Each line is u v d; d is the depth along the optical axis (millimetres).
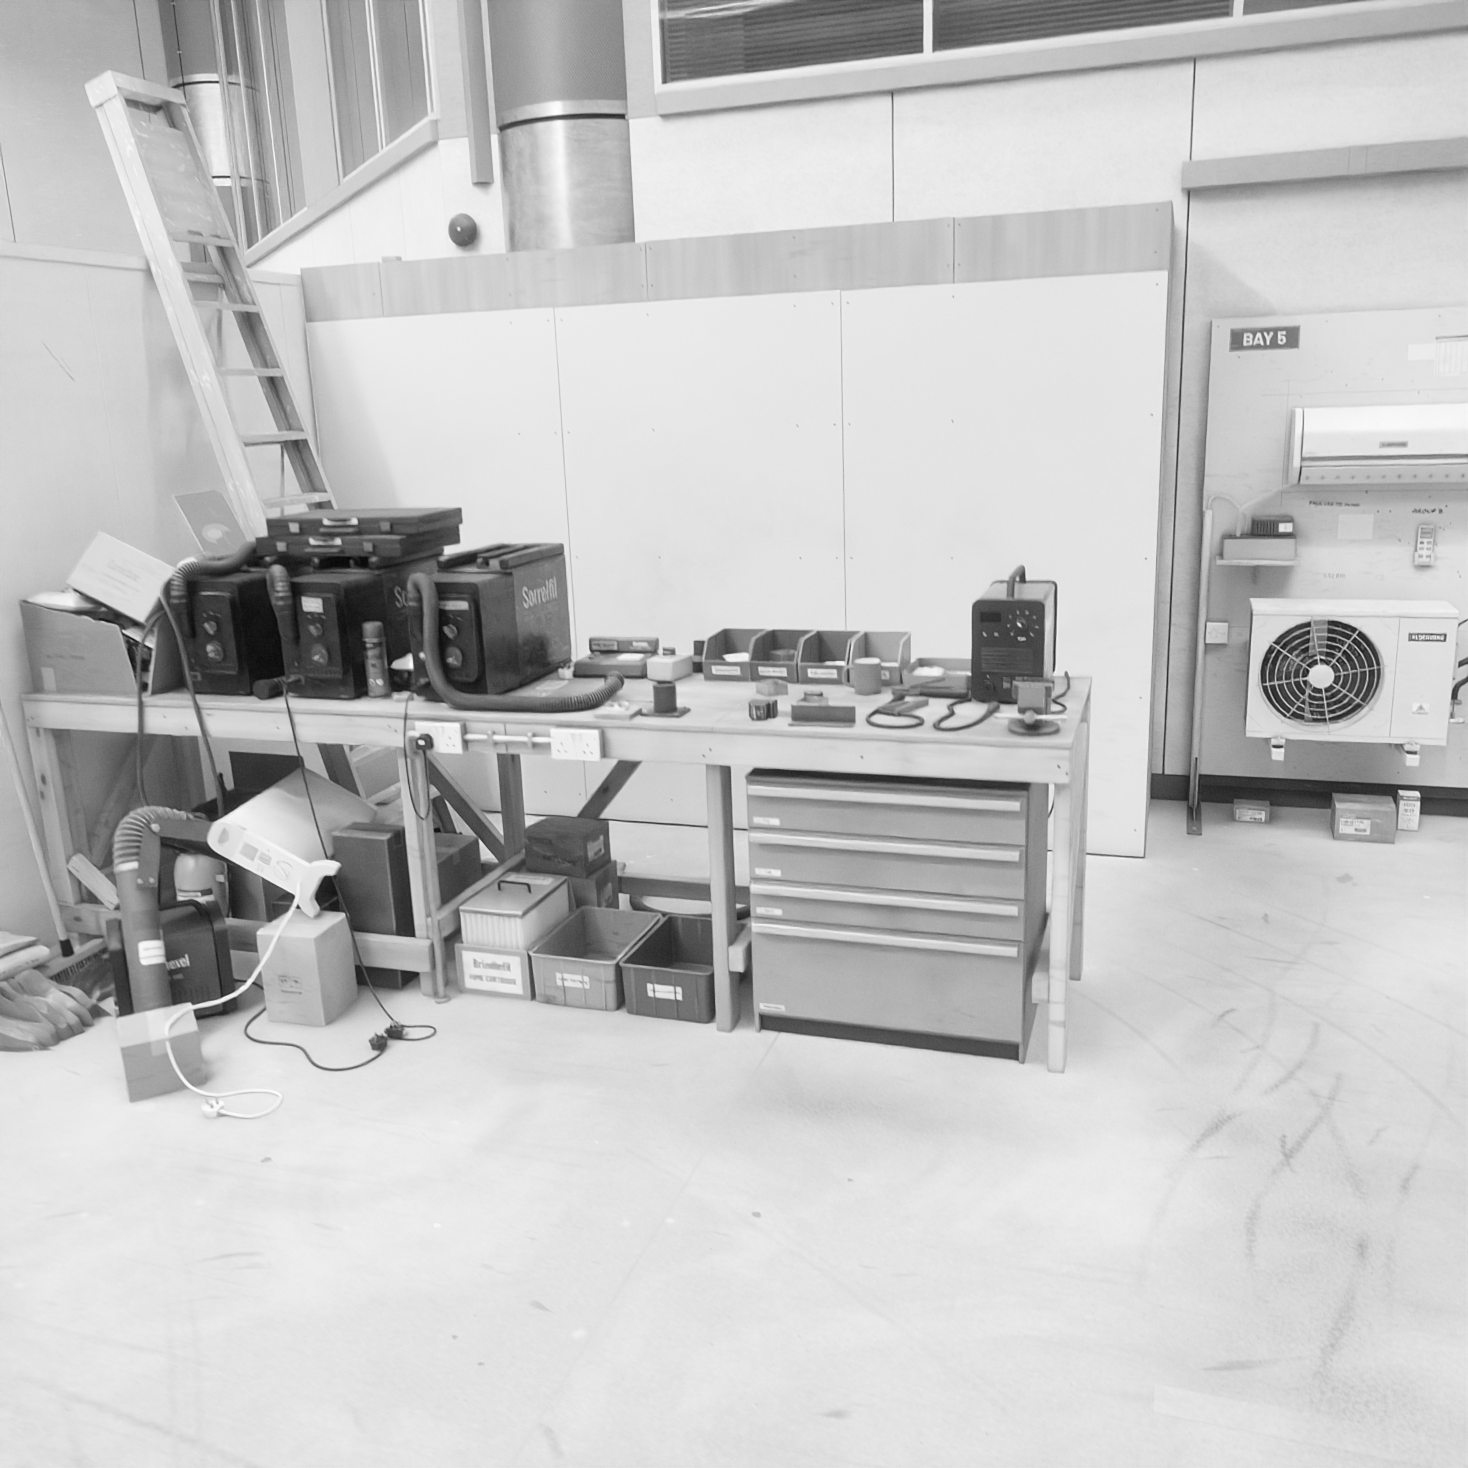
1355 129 5087
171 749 5160
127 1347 2699
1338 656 5233
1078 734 3933
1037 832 3764
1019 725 3443
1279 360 5297
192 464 5201
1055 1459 2330
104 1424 2495
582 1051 3852
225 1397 2552
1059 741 3357
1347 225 5172
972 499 5084
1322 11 5023
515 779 4707
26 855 4525
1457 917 4554
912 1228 2985
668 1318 2724
